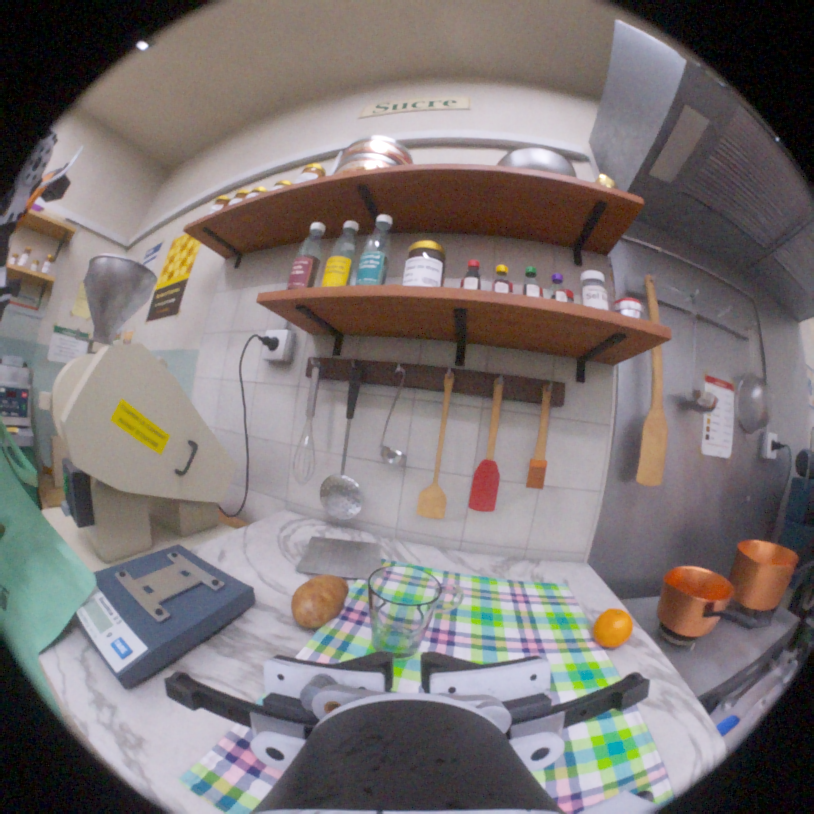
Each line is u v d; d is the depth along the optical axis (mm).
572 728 123
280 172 753
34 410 578
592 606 341
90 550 249
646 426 457
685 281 477
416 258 438
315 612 263
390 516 613
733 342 437
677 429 486
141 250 966
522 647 264
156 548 371
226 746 77
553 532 542
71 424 189
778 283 281
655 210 427
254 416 695
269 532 509
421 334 579
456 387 578
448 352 601
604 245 495
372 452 626
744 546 311
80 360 287
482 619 329
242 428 702
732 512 422
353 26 313
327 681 61
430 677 69
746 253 319
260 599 298
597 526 523
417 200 502
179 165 1016
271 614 276
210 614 203
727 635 181
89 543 263
